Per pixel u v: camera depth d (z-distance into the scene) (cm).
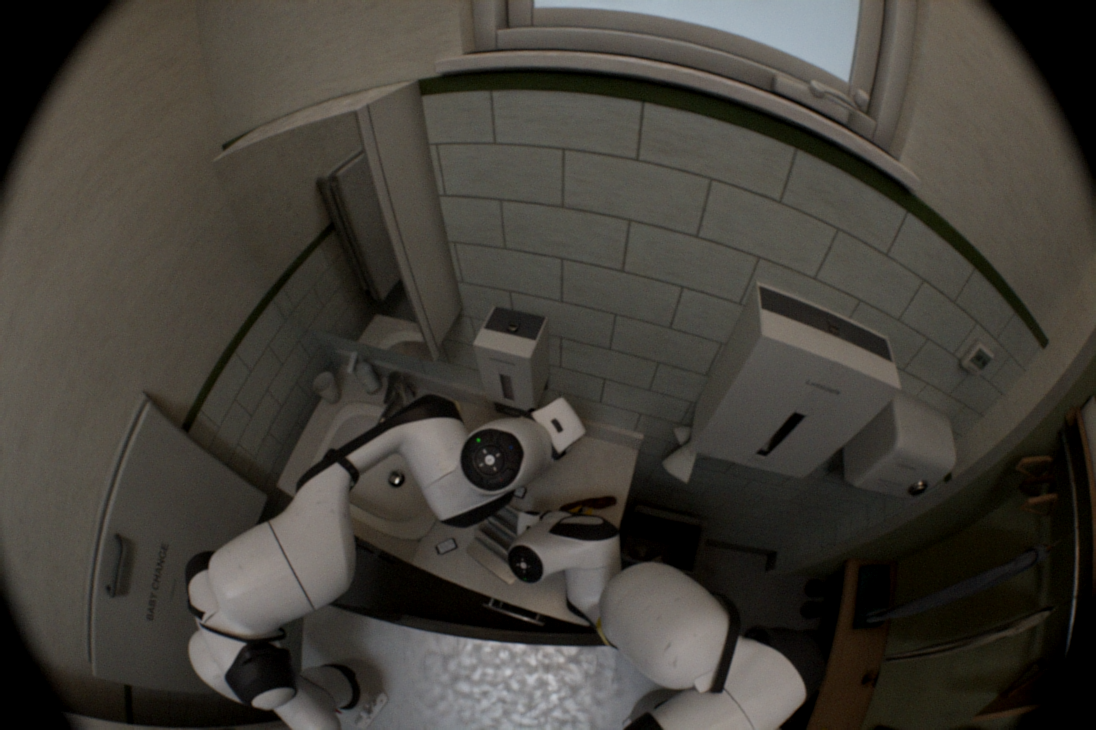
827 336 45.7
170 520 51.8
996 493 44.4
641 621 30.2
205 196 53.5
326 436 105.4
